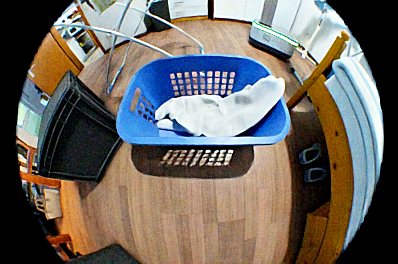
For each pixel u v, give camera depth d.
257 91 0.369
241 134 0.513
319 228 0.182
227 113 0.490
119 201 0.433
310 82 0.316
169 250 0.346
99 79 0.803
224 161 0.483
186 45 0.814
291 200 0.387
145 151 0.515
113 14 0.529
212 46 0.787
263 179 0.443
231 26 1.018
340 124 0.185
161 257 0.326
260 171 0.456
